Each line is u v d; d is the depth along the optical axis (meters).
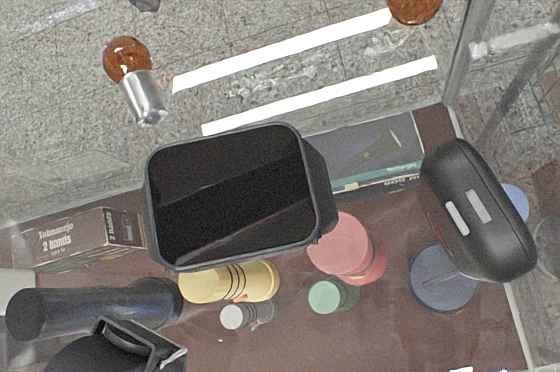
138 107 0.197
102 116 1.369
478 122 1.102
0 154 1.438
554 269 0.990
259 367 0.658
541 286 0.996
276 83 1.252
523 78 0.620
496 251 0.102
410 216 0.651
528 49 1.108
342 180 0.594
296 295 0.666
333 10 1.257
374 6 1.230
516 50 1.115
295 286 0.669
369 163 0.591
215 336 0.682
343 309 0.608
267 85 1.257
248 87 1.270
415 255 0.587
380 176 0.584
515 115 1.084
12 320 0.284
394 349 0.619
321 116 1.202
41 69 1.468
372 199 0.669
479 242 0.104
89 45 1.439
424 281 0.573
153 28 1.391
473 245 0.105
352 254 0.242
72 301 0.307
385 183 0.593
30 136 1.422
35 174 1.386
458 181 0.106
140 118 0.198
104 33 1.434
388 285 0.639
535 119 1.071
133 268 0.737
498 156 1.075
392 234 0.652
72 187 1.343
